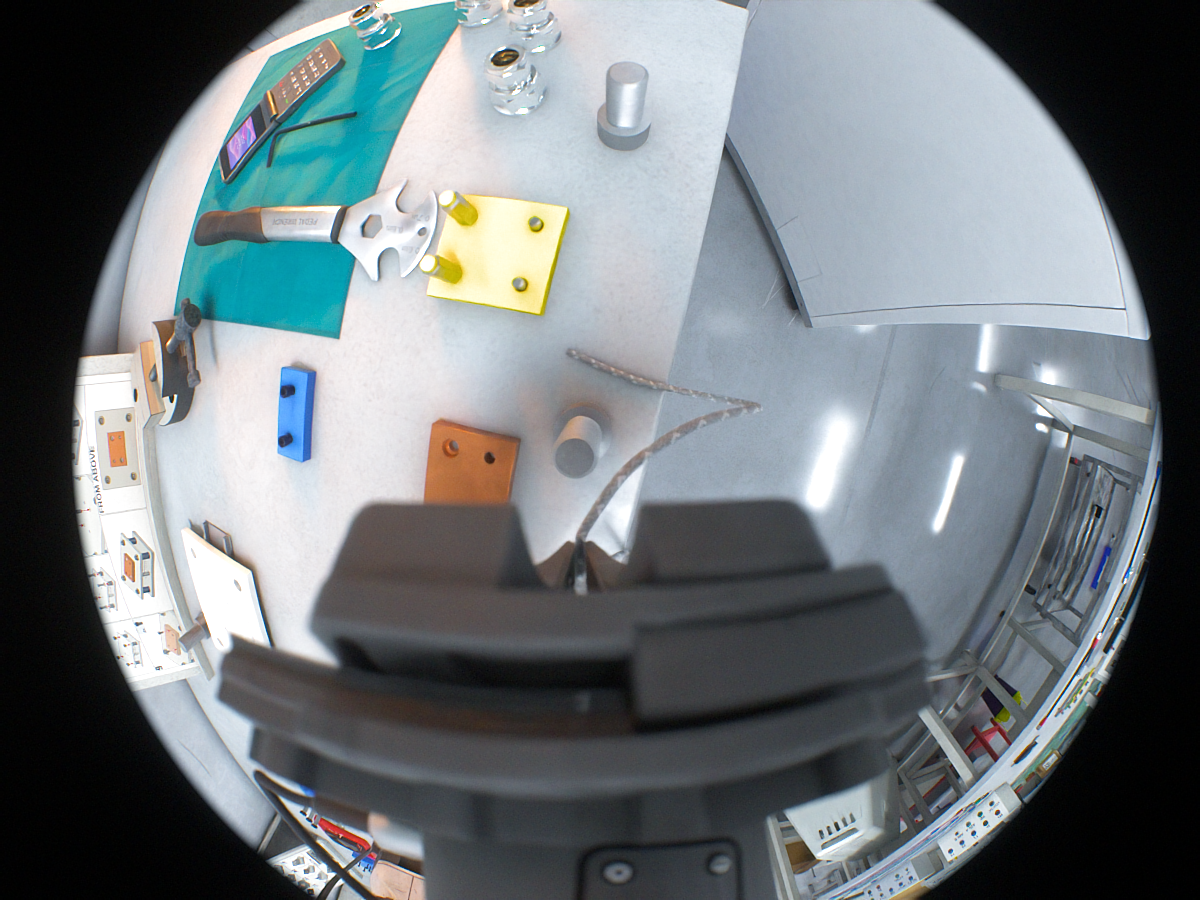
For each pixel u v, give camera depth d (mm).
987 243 287
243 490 246
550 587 74
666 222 214
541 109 195
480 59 181
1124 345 958
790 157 600
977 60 124
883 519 1126
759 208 834
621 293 223
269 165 184
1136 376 999
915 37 171
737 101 633
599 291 223
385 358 228
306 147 187
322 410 234
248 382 227
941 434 1069
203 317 211
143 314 201
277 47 142
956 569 1189
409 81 181
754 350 1013
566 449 175
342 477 244
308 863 384
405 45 170
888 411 1051
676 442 1063
